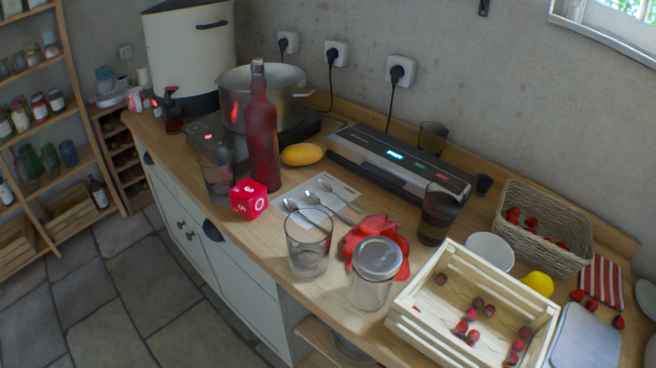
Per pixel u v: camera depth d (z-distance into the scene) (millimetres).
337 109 1055
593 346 352
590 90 502
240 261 742
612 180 535
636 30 407
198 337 1195
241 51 1302
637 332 403
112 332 1112
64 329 1037
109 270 1400
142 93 1029
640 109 423
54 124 1317
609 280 488
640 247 501
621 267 522
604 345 347
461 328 418
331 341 806
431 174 677
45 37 981
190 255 1356
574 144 584
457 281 516
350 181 760
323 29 950
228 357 1139
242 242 586
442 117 822
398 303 403
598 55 453
